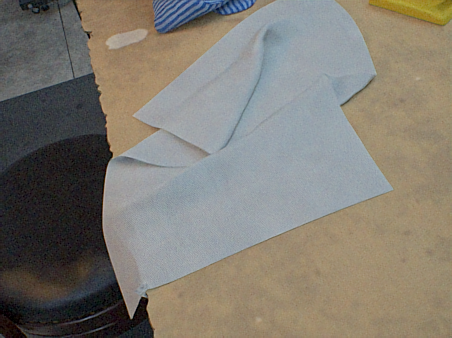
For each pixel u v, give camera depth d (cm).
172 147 86.1
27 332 119.2
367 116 84.2
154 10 105.3
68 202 121.9
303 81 90.5
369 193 76.0
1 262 115.0
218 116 86.6
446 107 82.7
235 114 86.3
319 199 76.7
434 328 64.3
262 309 68.8
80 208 120.3
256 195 78.7
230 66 94.9
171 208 78.7
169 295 71.9
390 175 77.3
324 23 97.9
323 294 68.6
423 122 81.8
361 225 73.4
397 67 89.1
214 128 85.4
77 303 109.1
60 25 276.1
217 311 69.5
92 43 105.2
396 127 82.0
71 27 273.8
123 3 111.1
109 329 117.6
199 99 90.1
